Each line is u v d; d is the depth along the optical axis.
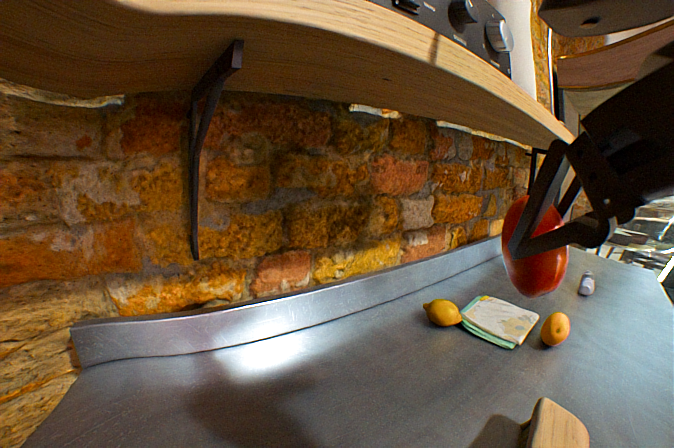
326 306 0.499
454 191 0.737
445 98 0.309
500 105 0.283
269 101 0.428
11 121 0.232
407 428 0.273
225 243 0.433
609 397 0.288
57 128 0.249
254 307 0.420
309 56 0.190
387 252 0.638
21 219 0.250
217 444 0.220
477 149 0.760
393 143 0.580
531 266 0.147
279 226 0.482
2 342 0.276
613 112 0.066
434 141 0.643
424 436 0.255
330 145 0.507
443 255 0.668
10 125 0.232
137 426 0.221
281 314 0.450
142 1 0.082
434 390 0.341
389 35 0.158
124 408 0.236
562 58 1.000
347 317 0.526
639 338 0.400
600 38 1.741
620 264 0.751
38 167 0.257
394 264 0.673
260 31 0.136
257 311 0.424
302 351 0.423
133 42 0.113
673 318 0.476
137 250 0.356
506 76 0.271
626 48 0.846
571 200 0.161
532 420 0.214
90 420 0.226
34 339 0.288
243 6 0.109
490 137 0.806
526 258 0.151
